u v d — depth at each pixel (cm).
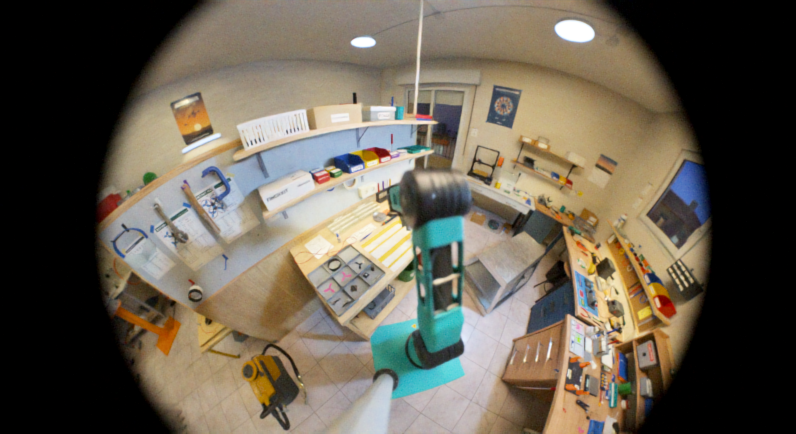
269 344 92.6
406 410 72.3
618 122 58.9
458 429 58.1
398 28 83.4
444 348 29.5
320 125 50.0
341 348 106.6
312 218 87.1
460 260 25.1
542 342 71.1
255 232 59.8
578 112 91.3
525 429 44.1
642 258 41.0
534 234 181.9
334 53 128.4
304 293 106.6
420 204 19.2
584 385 27.5
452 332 26.4
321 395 73.9
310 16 46.6
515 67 109.3
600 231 112.3
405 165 136.7
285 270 84.3
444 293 25.6
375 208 110.1
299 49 94.2
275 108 141.3
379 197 129.9
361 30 83.2
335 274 71.8
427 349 28.6
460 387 84.5
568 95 88.5
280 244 75.4
